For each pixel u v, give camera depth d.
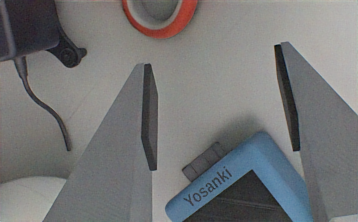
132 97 0.174
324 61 0.294
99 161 0.153
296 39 0.298
